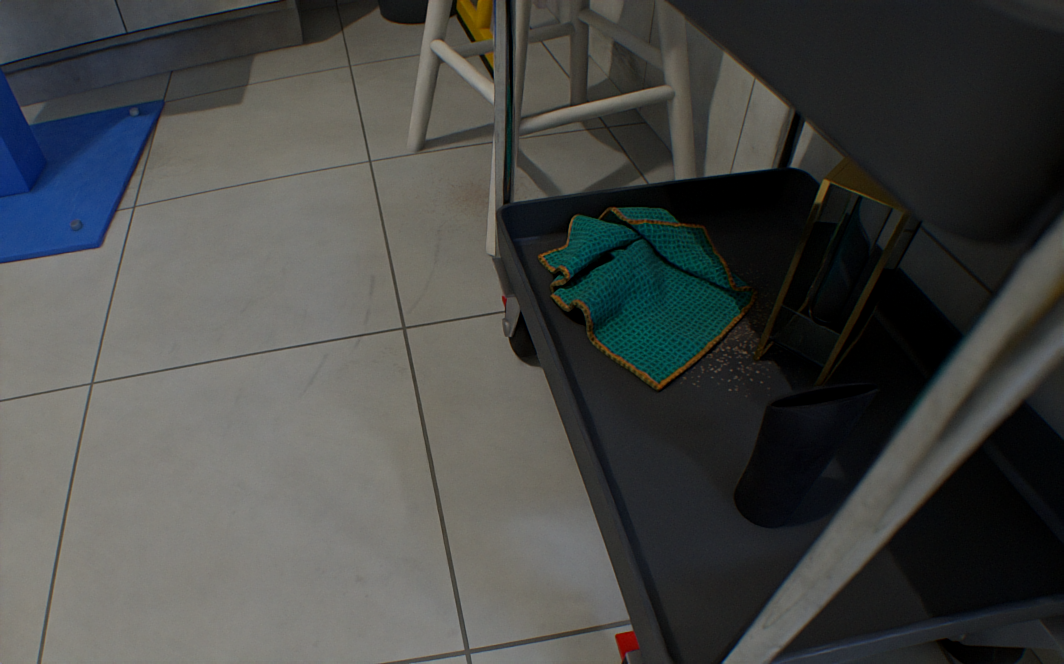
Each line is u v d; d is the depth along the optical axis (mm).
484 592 599
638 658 419
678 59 785
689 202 672
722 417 522
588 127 1077
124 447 759
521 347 732
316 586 623
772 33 184
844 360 542
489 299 838
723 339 574
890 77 144
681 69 794
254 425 756
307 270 919
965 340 144
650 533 468
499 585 601
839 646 357
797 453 400
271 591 625
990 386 140
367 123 1167
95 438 774
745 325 581
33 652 610
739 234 660
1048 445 425
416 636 581
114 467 743
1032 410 435
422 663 565
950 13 124
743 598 428
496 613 585
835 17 156
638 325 586
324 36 1466
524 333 720
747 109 775
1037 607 357
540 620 576
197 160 1162
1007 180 126
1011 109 119
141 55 1421
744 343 568
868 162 158
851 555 202
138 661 595
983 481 454
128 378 830
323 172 1077
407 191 1012
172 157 1183
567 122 804
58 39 1307
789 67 180
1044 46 110
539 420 711
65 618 630
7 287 997
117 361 853
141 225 1051
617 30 883
